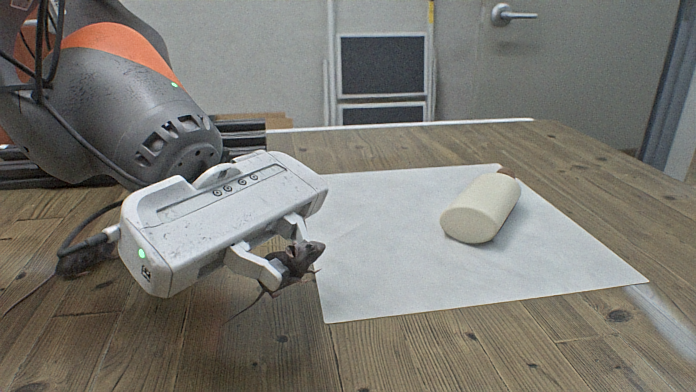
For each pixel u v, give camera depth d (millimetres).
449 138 1017
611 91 1897
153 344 430
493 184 642
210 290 509
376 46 1826
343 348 428
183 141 384
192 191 366
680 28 1860
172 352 421
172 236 325
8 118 367
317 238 613
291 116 1999
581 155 920
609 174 827
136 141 372
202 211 355
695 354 414
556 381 389
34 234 619
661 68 1906
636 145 2056
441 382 390
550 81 1809
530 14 1600
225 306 483
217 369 403
